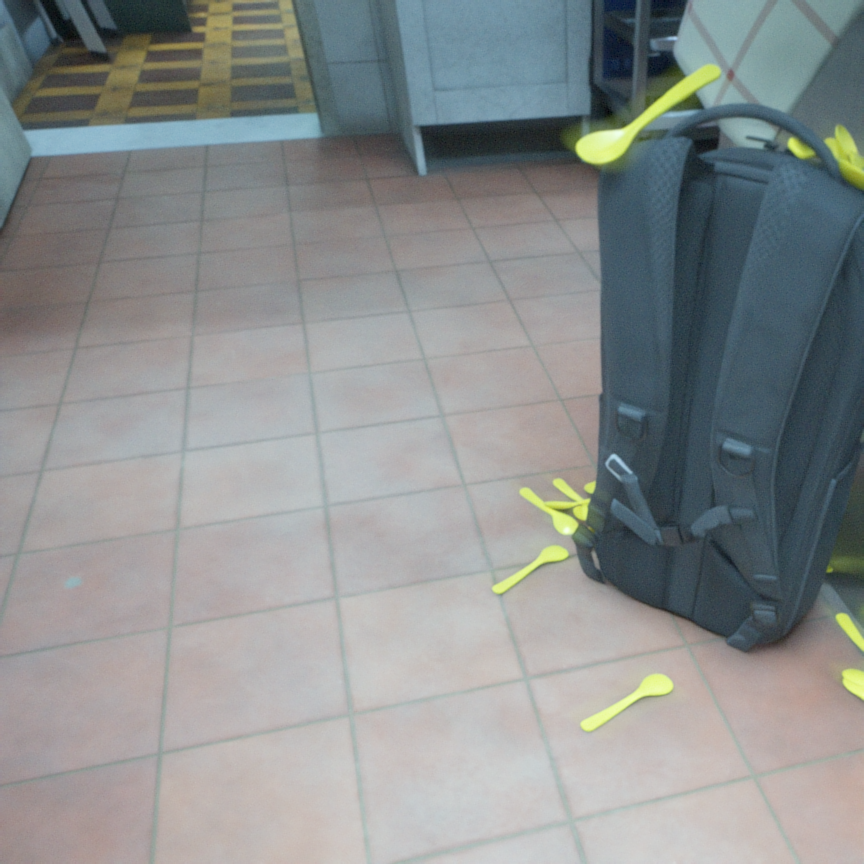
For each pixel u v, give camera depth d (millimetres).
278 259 1507
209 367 1232
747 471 631
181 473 1047
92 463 1059
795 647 850
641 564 833
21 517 981
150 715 778
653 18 1769
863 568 840
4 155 1683
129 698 792
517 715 784
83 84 2319
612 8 1956
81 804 710
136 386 1191
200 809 709
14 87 2220
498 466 1066
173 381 1202
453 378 1219
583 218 1669
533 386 1206
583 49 1715
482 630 861
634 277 562
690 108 1980
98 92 2264
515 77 1726
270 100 2232
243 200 1711
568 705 793
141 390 1184
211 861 675
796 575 747
